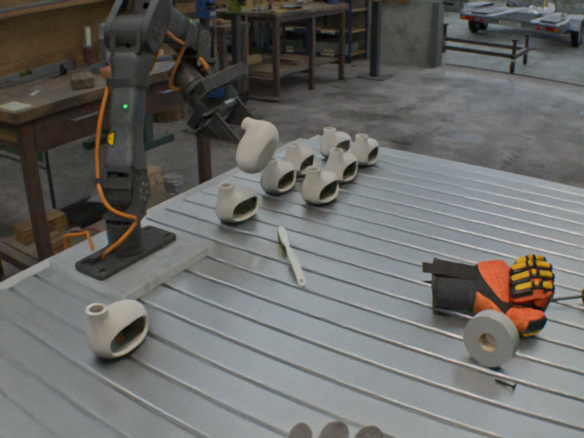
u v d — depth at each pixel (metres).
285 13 5.436
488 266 0.881
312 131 4.818
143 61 0.948
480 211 1.235
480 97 6.054
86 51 2.746
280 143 4.525
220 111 1.167
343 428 0.655
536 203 1.273
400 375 0.763
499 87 6.568
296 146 1.371
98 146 0.962
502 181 1.393
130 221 0.973
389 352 0.799
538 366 0.753
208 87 1.103
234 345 0.815
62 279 0.970
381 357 0.789
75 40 2.771
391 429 0.660
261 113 5.345
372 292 0.943
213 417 0.681
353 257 1.051
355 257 1.051
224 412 0.689
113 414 0.676
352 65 7.515
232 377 0.751
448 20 13.620
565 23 9.554
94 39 2.873
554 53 9.482
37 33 2.563
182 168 4.027
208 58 1.214
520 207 1.250
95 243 1.056
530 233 1.132
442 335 0.843
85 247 1.041
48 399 0.691
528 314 0.808
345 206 1.257
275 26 5.411
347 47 7.704
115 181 0.956
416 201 1.281
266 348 0.810
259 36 8.321
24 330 0.840
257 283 0.970
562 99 6.150
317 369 0.767
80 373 0.745
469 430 0.659
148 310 0.892
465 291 0.859
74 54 2.777
